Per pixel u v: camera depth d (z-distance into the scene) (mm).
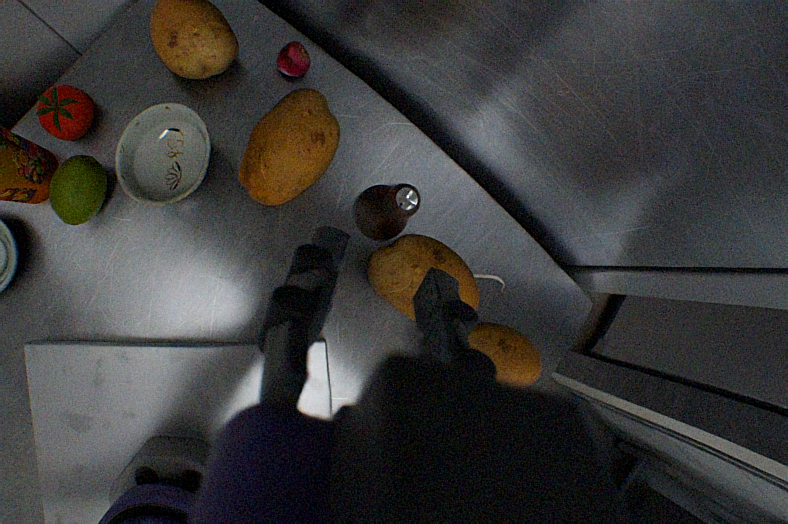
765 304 236
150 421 318
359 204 379
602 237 359
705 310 995
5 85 281
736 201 191
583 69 211
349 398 388
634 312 1312
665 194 243
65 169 262
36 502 295
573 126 264
